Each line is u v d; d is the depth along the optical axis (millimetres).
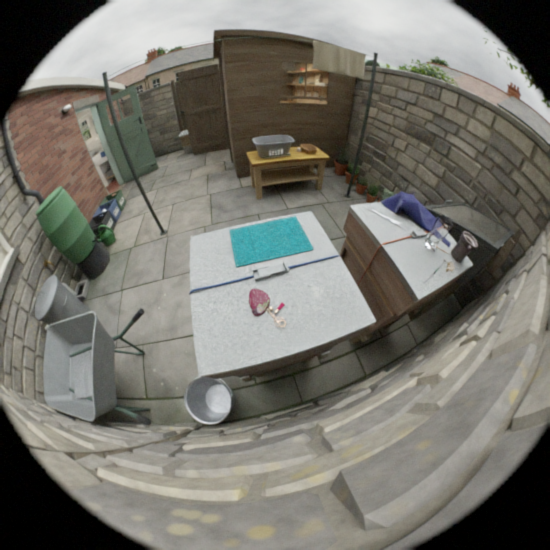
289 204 2217
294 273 582
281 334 468
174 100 2814
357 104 1995
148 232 1958
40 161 640
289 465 229
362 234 772
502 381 93
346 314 500
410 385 422
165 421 857
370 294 877
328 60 965
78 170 1430
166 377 1060
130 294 1449
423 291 537
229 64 1316
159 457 251
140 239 1890
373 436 223
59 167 1019
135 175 1310
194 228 1971
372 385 711
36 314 617
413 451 108
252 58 1319
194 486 139
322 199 2300
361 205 811
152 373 1061
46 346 520
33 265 730
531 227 497
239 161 2422
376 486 79
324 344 484
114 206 2052
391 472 91
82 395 554
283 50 1291
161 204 2307
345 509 69
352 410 444
